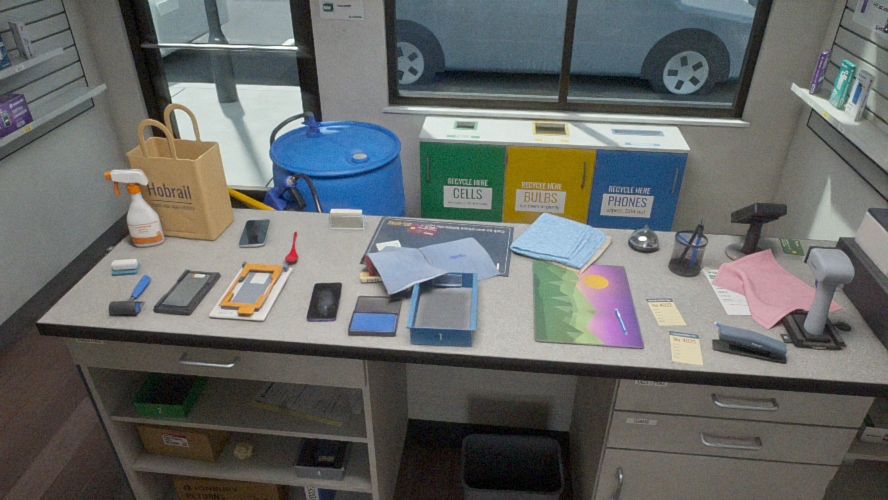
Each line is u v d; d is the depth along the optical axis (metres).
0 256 2.707
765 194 3.268
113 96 3.354
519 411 2.193
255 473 1.791
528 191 3.046
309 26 3.077
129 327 1.439
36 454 2.260
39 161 2.903
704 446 1.483
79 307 1.502
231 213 1.844
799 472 1.497
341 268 1.651
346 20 3.014
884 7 2.342
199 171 1.653
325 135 2.512
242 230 1.817
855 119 2.391
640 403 1.430
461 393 2.175
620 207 3.040
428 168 2.997
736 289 1.572
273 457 1.839
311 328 1.439
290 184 2.169
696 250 1.577
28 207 2.852
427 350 1.377
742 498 1.567
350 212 1.800
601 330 1.430
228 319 1.466
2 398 2.493
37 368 2.642
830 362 1.348
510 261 1.683
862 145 2.167
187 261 1.676
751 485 1.538
